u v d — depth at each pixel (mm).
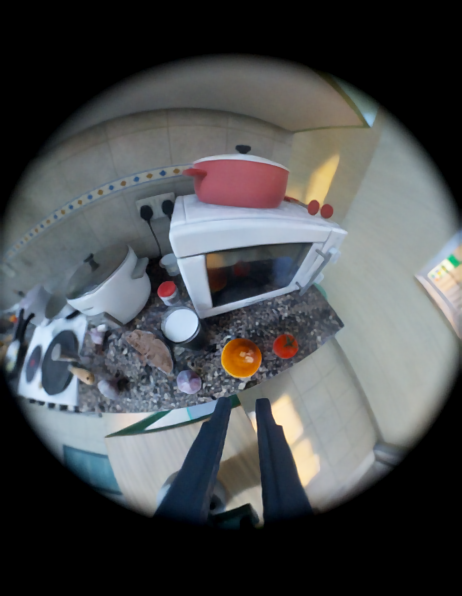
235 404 228
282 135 228
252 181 152
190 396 211
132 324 307
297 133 221
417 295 283
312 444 459
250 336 316
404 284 370
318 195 500
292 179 407
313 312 370
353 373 797
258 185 158
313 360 994
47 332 192
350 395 689
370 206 453
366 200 460
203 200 211
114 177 198
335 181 424
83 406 117
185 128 168
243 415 195
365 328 716
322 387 806
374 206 425
